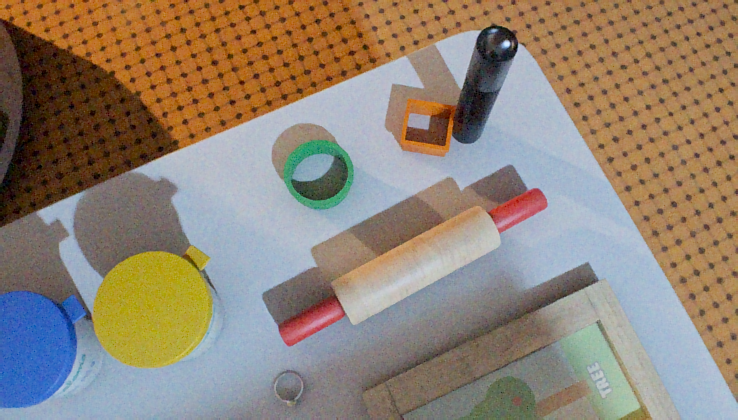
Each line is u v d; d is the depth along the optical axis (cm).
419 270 39.7
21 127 94.4
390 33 104.5
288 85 101.5
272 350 41.3
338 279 40.2
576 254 43.4
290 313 42.0
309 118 46.1
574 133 46.0
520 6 106.2
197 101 100.5
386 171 45.0
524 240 43.6
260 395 40.5
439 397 40.1
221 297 42.2
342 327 41.8
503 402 40.0
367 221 43.9
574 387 40.3
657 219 95.6
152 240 43.3
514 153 45.5
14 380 34.3
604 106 101.0
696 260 93.9
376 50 103.5
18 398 34.0
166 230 43.5
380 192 44.5
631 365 40.0
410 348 41.4
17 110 92.0
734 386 88.5
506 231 43.8
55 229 43.5
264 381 40.7
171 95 100.8
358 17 105.3
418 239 40.7
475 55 34.9
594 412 39.9
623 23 105.5
